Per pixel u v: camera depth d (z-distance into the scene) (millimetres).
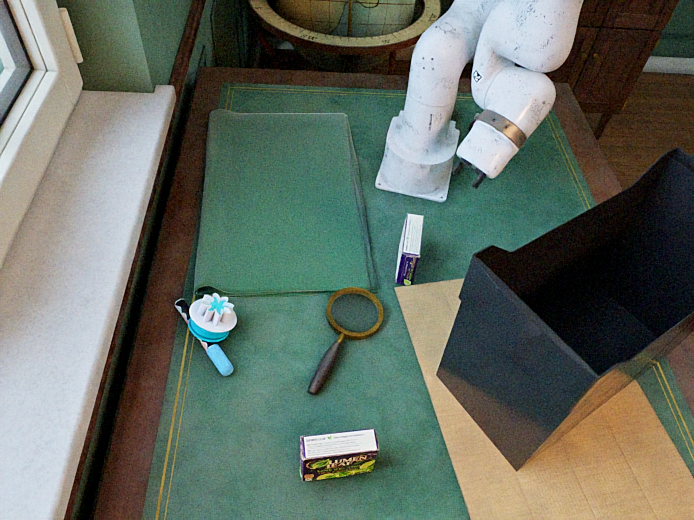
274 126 1087
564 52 736
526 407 614
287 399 734
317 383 735
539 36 718
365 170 1035
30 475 545
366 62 1503
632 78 2372
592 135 1163
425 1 1534
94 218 762
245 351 774
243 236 901
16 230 730
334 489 666
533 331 523
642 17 2164
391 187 1003
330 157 1040
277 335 795
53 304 670
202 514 636
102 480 653
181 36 1155
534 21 710
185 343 774
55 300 674
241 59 2207
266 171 1003
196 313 754
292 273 858
